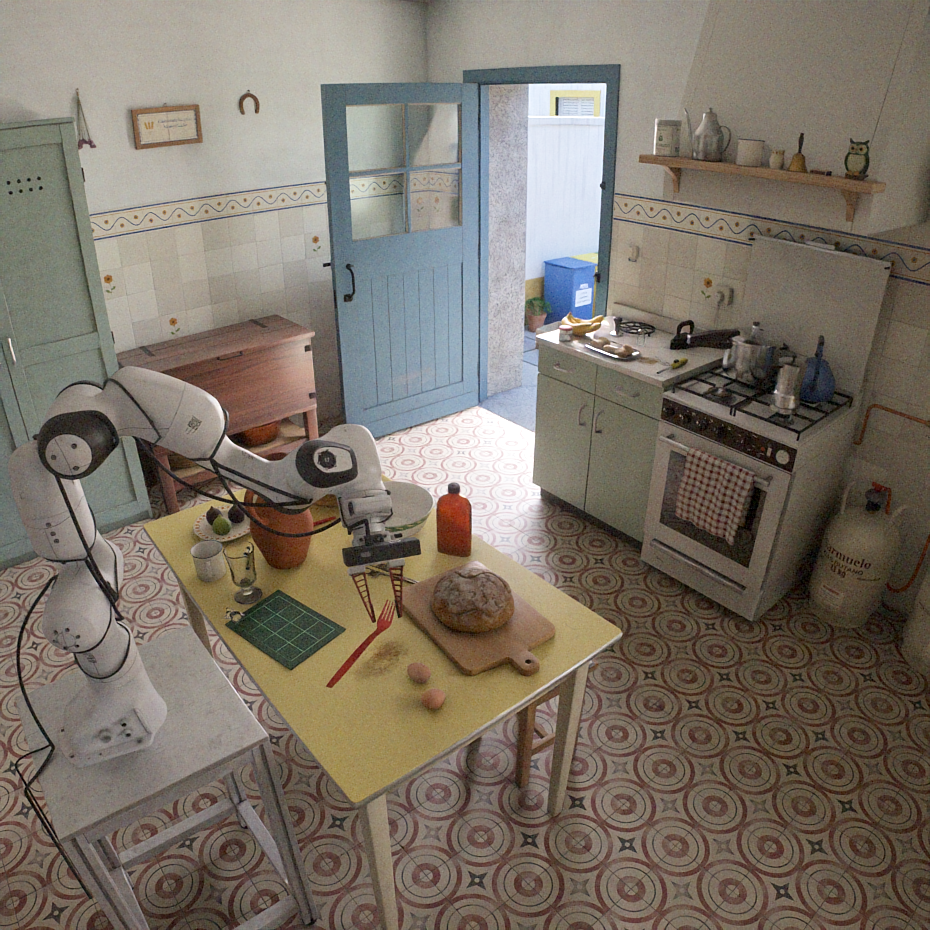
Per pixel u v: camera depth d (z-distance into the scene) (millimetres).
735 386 2732
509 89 3894
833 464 2579
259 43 3287
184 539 1957
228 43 3192
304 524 1785
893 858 1739
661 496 2801
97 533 1135
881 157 1773
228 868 1794
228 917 1665
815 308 2554
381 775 1255
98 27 2802
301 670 1505
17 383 2769
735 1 2092
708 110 2178
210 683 1416
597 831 1900
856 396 2517
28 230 2585
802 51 1932
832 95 1870
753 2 2045
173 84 3112
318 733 1346
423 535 1975
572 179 5870
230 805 1837
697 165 2105
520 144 4104
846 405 2563
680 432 2628
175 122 3180
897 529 2481
